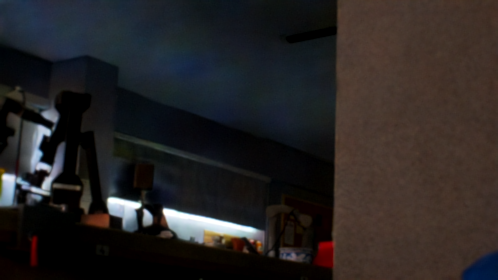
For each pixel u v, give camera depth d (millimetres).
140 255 2601
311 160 8615
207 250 2888
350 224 836
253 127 7637
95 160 3335
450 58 810
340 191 850
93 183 3332
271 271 3162
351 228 835
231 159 7590
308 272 3353
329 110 7005
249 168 7786
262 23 5189
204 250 2875
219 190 7458
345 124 862
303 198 8579
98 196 3323
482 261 543
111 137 5982
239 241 3732
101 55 5879
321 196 8846
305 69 6007
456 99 798
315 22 5140
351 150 852
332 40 5427
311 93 6562
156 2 4933
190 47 5654
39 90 5964
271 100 6787
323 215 8813
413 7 844
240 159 7693
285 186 8352
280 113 7151
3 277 2269
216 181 7433
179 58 5879
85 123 5804
